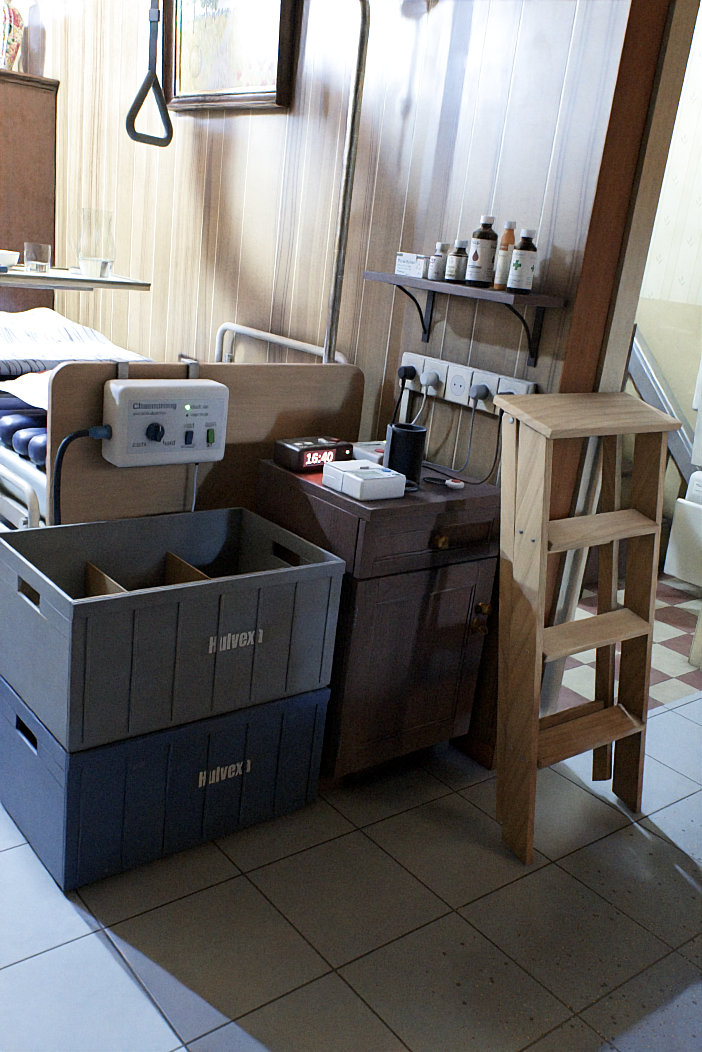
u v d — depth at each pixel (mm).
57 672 1724
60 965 1653
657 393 4045
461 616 2287
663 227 4134
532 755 2020
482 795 2304
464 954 1786
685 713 2856
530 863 2071
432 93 2339
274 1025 1581
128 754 1803
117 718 1768
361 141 2558
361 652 2095
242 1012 1599
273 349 2977
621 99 1960
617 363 2214
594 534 2031
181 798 1926
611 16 1937
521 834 2063
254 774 2034
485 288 2122
